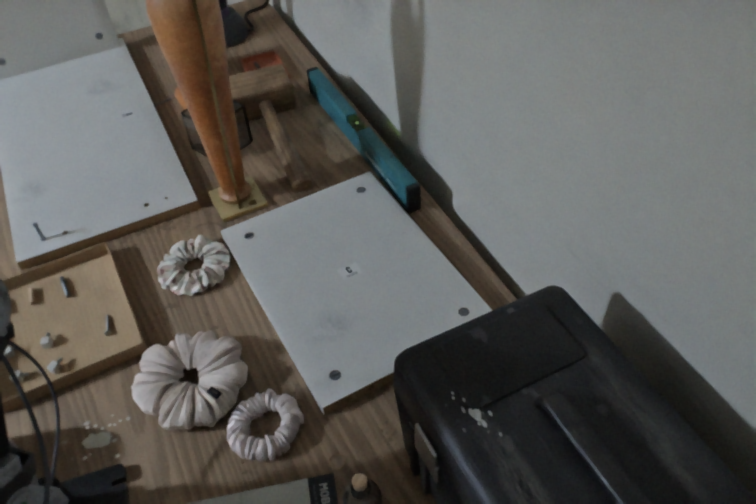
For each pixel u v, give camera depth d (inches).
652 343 28.77
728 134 21.14
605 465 22.21
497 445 23.71
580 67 26.50
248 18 60.61
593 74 25.95
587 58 25.93
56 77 54.15
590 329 26.86
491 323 27.22
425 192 43.54
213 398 32.29
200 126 38.82
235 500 30.16
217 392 32.40
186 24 33.62
